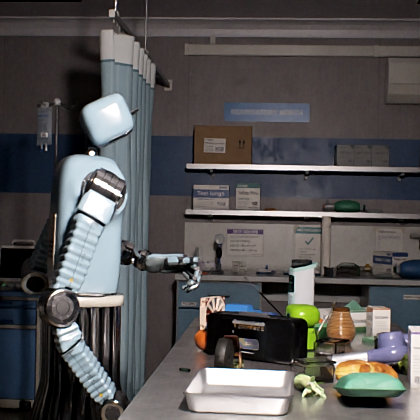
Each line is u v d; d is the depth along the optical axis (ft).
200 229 20.994
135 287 15.183
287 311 8.926
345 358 7.771
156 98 21.108
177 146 21.066
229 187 20.687
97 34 21.173
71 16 20.847
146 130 16.221
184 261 9.059
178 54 21.083
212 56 21.030
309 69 20.879
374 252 19.927
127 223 14.116
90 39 21.223
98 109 7.998
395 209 20.722
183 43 21.077
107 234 7.941
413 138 20.709
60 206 7.903
